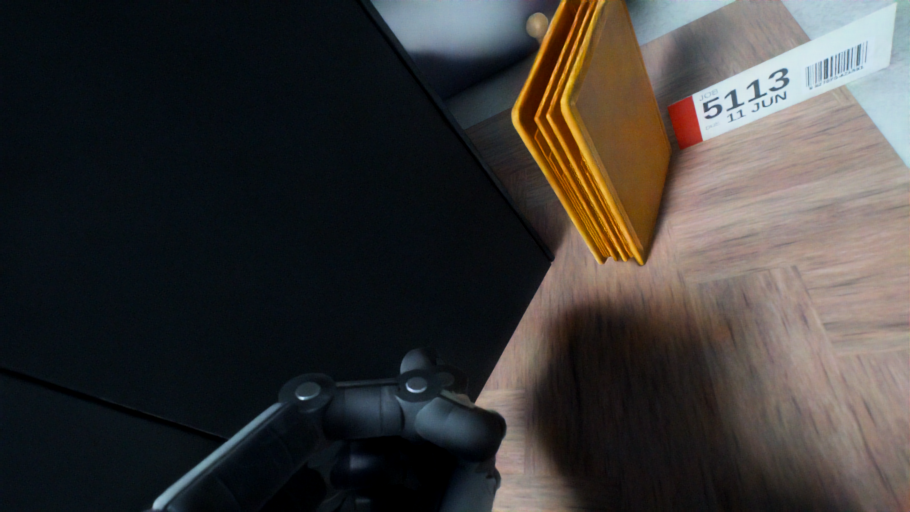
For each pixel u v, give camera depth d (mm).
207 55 132
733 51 287
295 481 129
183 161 133
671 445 184
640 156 226
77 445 129
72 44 112
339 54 158
